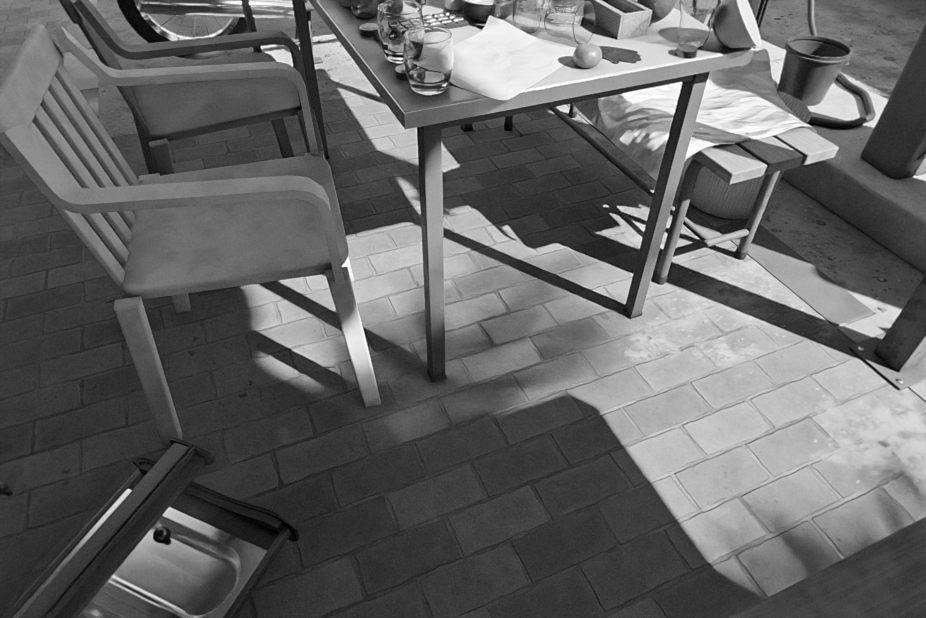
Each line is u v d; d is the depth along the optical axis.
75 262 1.901
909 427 1.482
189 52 1.467
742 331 1.711
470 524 1.294
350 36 1.246
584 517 1.308
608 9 1.244
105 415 1.487
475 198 2.173
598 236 2.019
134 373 1.583
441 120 1.046
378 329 1.704
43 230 2.017
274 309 1.758
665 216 1.516
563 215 2.103
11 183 2.216
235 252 1.254
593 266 1.908
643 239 1.585
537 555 1.248
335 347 1.654
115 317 1.729
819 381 1.583
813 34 2.692
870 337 1.693
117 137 2.463
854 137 2.204
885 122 1.983
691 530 1.289
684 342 1.678
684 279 1.867
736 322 1.736
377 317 1.738
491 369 1.603
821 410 1.517
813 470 1.395
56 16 3.439
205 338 1.674
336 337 1.681
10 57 3.025
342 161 2.345
